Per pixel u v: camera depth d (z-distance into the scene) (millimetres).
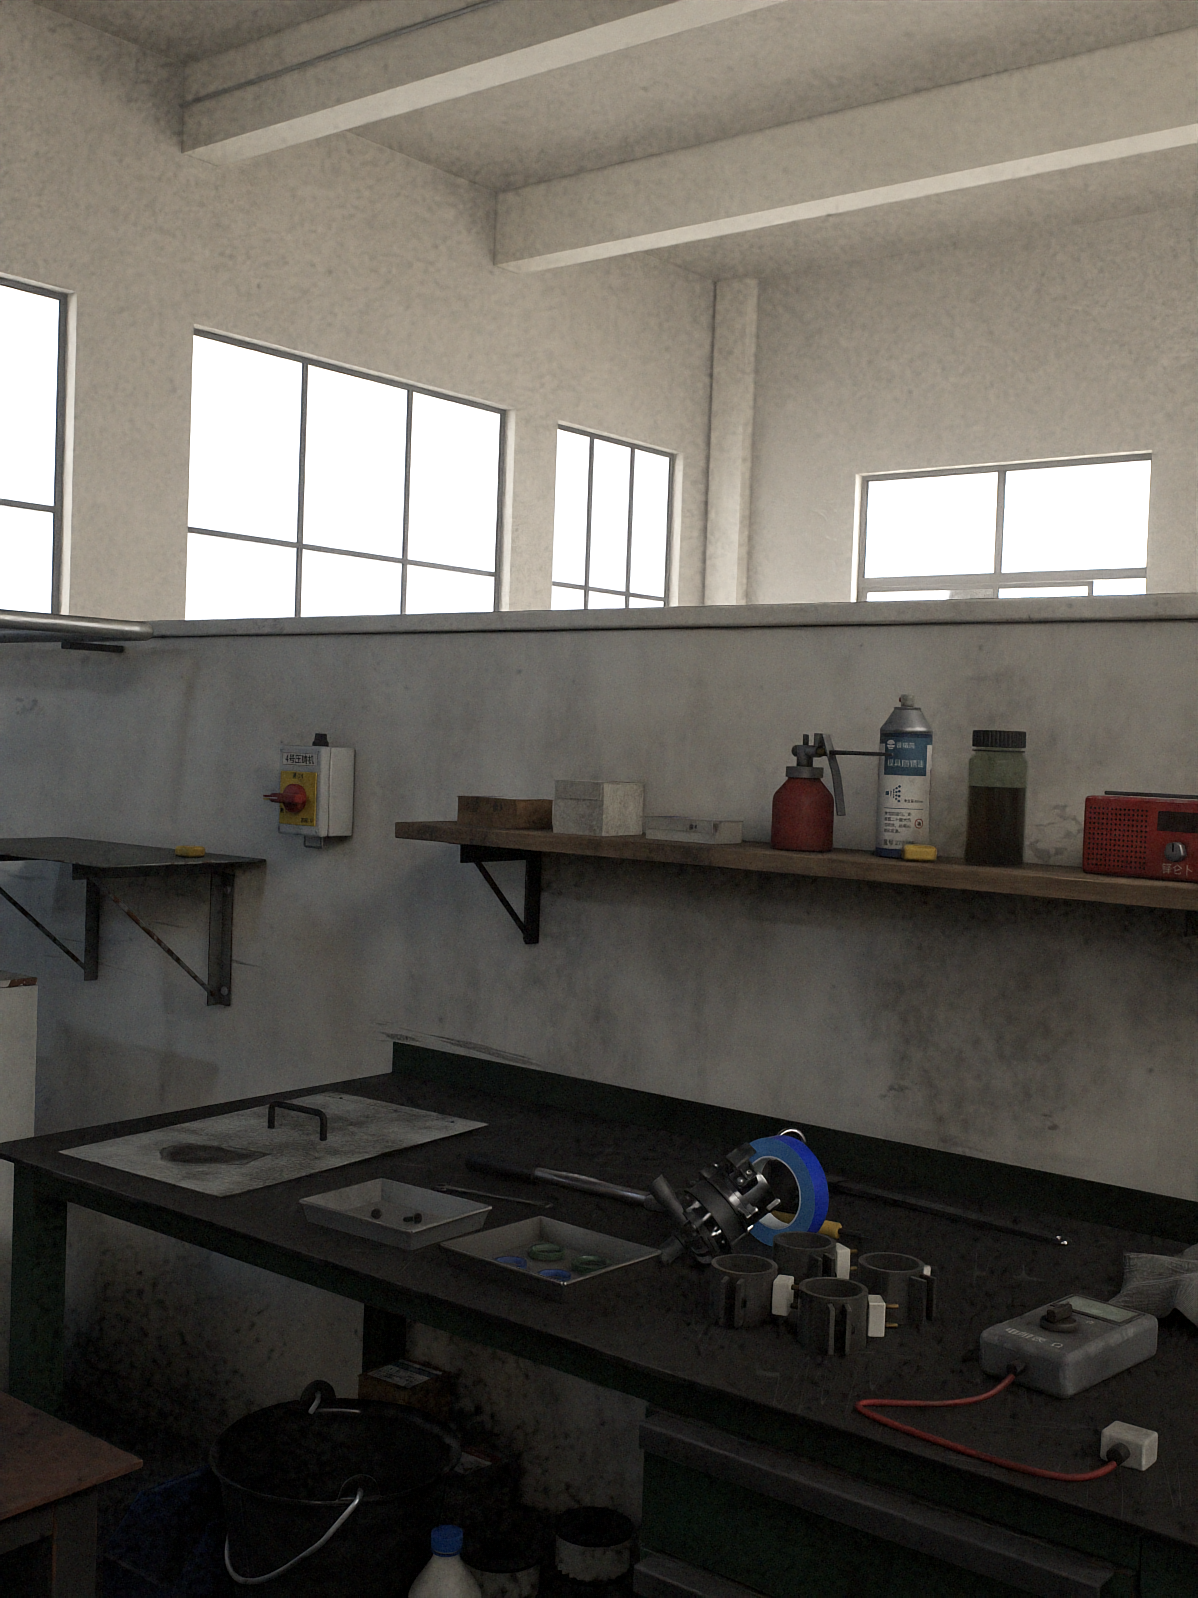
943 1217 2002
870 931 2237
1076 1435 1372
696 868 2415
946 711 2167
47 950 3437
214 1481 2362
